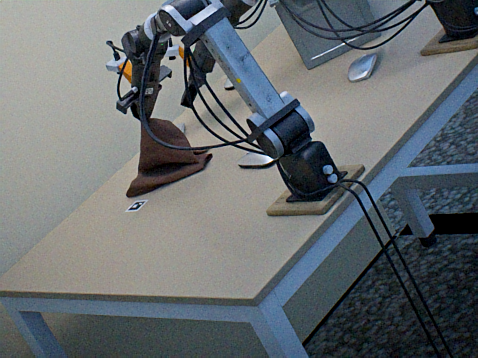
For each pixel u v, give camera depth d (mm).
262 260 2428
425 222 3793
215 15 2510
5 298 2901
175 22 2528
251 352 3525
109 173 3286
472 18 2848
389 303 3644
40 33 3197
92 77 3284
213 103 3279
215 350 3445
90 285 2680
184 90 3180
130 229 2834
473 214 3854
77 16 3274
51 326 3127
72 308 2745
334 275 3760
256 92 2507
